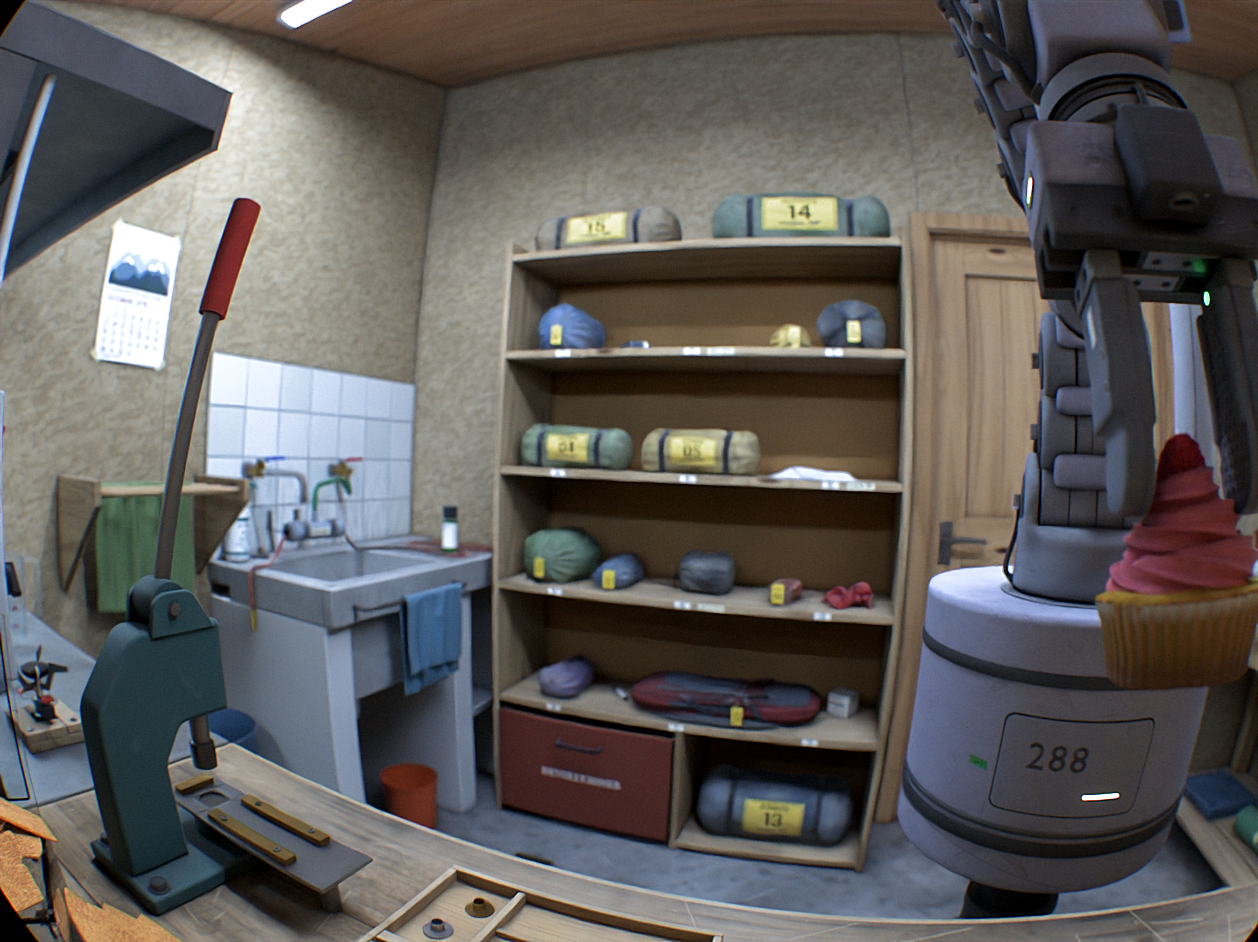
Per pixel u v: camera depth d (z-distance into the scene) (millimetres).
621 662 2387
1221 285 158
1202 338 177
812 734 1869
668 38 2282
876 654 2105
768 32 2197
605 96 2436
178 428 428
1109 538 491
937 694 573
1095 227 173
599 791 2024
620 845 1979
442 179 2671
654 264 2159
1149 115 150
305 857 390
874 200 1846
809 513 2186
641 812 1978
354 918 386
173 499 421
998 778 482
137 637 370
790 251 1928
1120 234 169
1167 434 1795
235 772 566
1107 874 417
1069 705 447
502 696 2149
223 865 383
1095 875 419
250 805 436
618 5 1926
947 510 2098
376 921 386
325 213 2092
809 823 1873
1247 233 146
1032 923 363
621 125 2413
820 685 2163
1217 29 1217
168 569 414
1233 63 1405
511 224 2555
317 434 2151
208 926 320
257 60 1640
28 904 162
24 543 1086
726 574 2065
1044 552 534
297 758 1581
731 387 2271
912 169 2073
